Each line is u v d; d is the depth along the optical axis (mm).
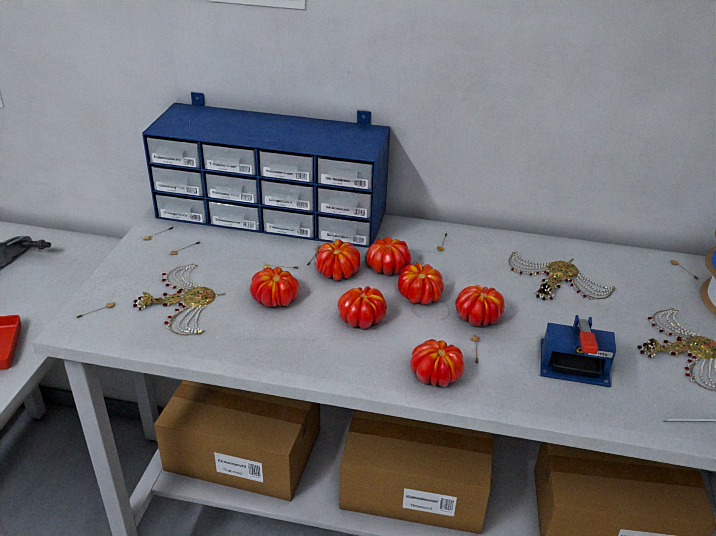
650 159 1546
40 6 1635
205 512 2103
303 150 1518
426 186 1692
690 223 1609
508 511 1777
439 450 1707
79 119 1783
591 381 1284
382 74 1561
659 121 1497
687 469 1681
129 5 1590
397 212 1747
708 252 1501
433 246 1626
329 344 1352
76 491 2150
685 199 1580
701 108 1465
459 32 1478
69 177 1890
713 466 1167
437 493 1668
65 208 1952
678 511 1587
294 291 1430
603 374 1299
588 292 1503
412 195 1713
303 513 1758
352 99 1608
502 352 1347
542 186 1632
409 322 1410
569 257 1605
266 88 1635
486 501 1652
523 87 1515
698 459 1165
